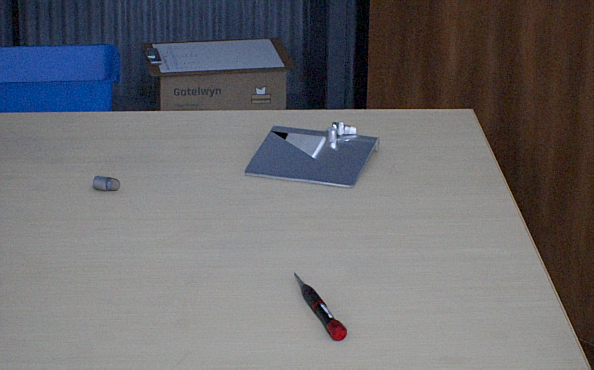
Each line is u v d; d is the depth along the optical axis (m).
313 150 1.902
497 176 1.869
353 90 3.994
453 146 1.956
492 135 2.945
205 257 1.655
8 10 3.864
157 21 3.892
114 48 3.649
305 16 3.914
